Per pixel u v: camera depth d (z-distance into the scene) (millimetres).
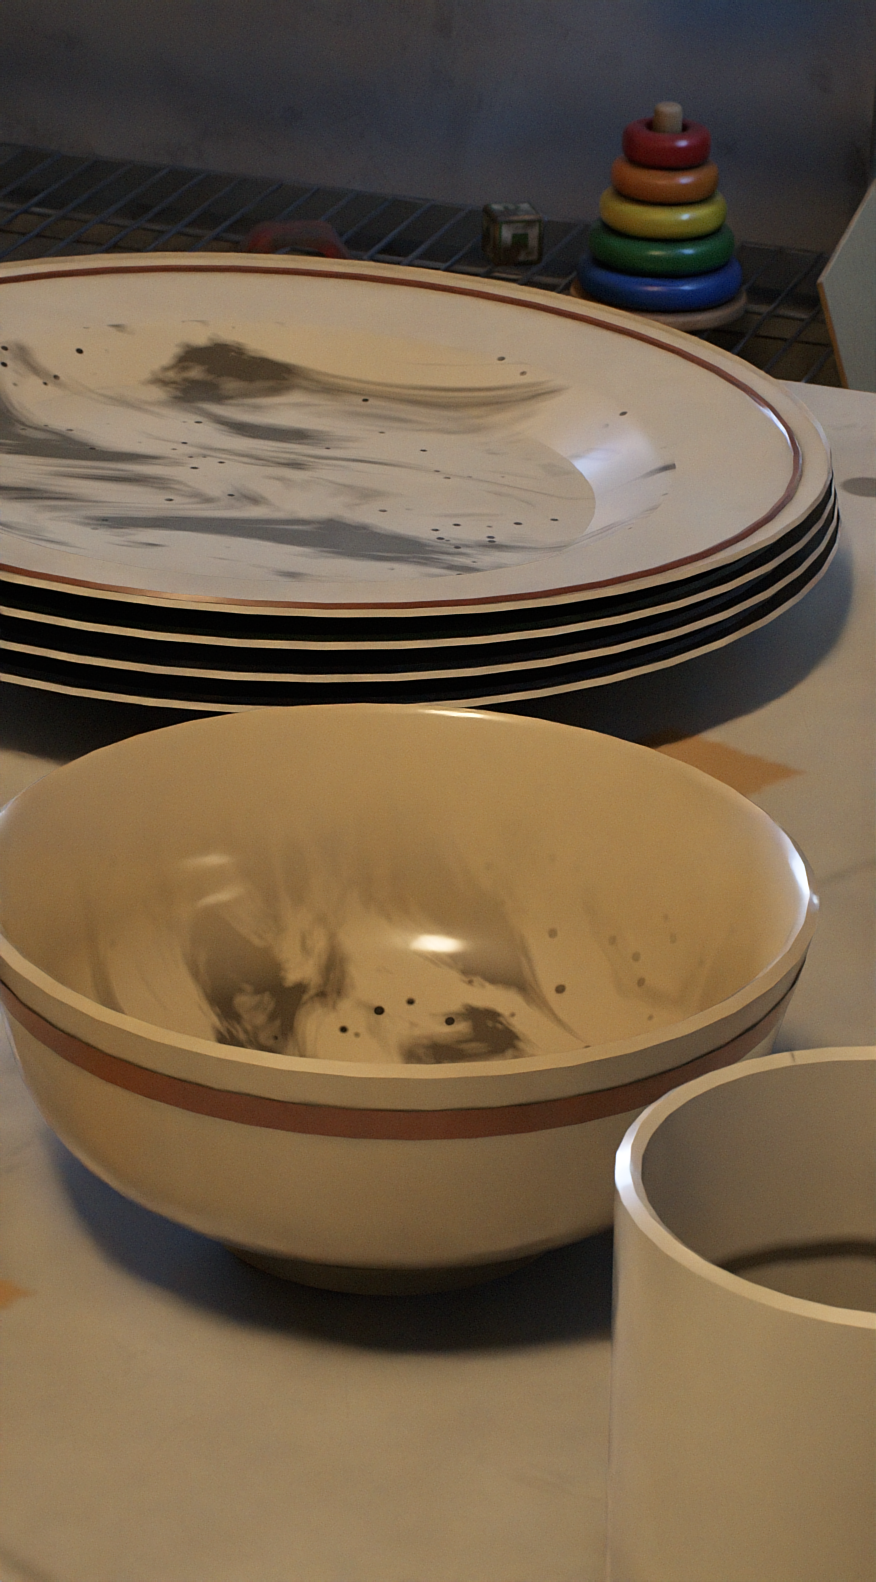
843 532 1135
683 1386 626
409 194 3236
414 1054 855
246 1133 747
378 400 1145
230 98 3253
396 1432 757
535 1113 743
